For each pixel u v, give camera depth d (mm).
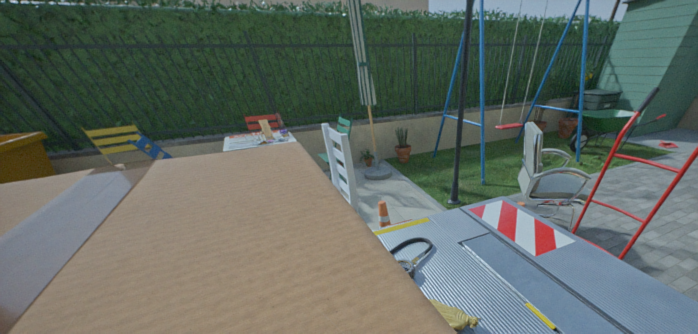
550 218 2542
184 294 104
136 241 137
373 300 99
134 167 237
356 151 3953
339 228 143
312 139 3583
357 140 3860
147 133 2883
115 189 195
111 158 2819
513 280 610
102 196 184
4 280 112
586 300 553
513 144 4766
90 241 138
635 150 4293
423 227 812
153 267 119
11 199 190
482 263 681
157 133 2918
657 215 2541
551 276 616
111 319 95
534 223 815
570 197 1902
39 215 162
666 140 4748
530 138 1903
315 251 126
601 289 579
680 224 2397
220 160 256
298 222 150
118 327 92
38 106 2442
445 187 3223
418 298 100
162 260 123
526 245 721
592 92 4743
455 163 2566
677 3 3882
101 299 103
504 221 830
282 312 96
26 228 149
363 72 2751
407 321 91
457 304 553
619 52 4696
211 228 146
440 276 626
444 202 2882
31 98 2401
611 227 2383
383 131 3951
